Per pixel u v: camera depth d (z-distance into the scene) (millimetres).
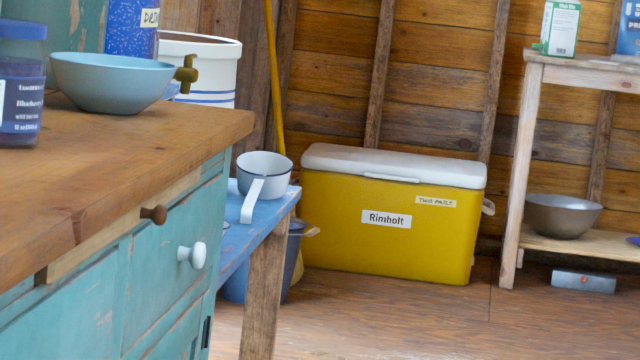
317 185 5203
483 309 4912
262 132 5769
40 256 1137
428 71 5880
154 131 1765
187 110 2004
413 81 5891
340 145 5525
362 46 5895
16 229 1139
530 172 5887
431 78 5882
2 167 1406
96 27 2054
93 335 1429
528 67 5593
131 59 1969
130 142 1655
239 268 4605
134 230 1549
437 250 5200
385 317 4662
